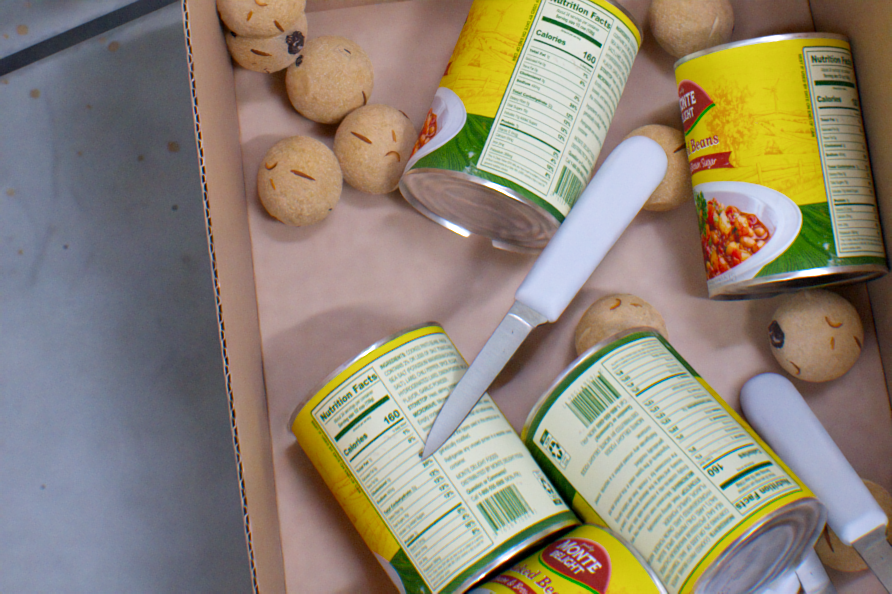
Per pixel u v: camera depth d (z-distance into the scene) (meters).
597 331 1.054
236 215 1.039
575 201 1.061
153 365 1.081
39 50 1.140
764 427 1.049
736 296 1.088
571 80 1.059
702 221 1.058
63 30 1.144
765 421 1.050
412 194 1.087
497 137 1.044
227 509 1.057
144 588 1.043
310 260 1.099
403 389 1.000
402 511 0.986
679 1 1.111
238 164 1.091
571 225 1.044
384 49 1.140
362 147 1.082
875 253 1.040
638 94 1.133
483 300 1.092
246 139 1.121
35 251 1.101
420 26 1.144
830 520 1.005
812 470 1.023
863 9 1.045
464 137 1.047
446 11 1.148
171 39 1.143
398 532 0.987
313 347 1.083
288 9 1.058
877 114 1.044
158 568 1.046
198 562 1.047
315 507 1.055
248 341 1.016
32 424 1.070
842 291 1.097
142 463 1.064
